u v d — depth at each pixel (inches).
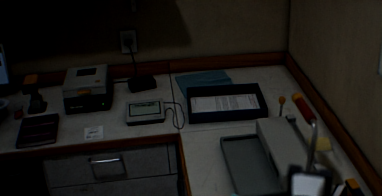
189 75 94.05
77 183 76.38
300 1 86.65
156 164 78.23
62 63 88.29
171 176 80.29
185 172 67.21
